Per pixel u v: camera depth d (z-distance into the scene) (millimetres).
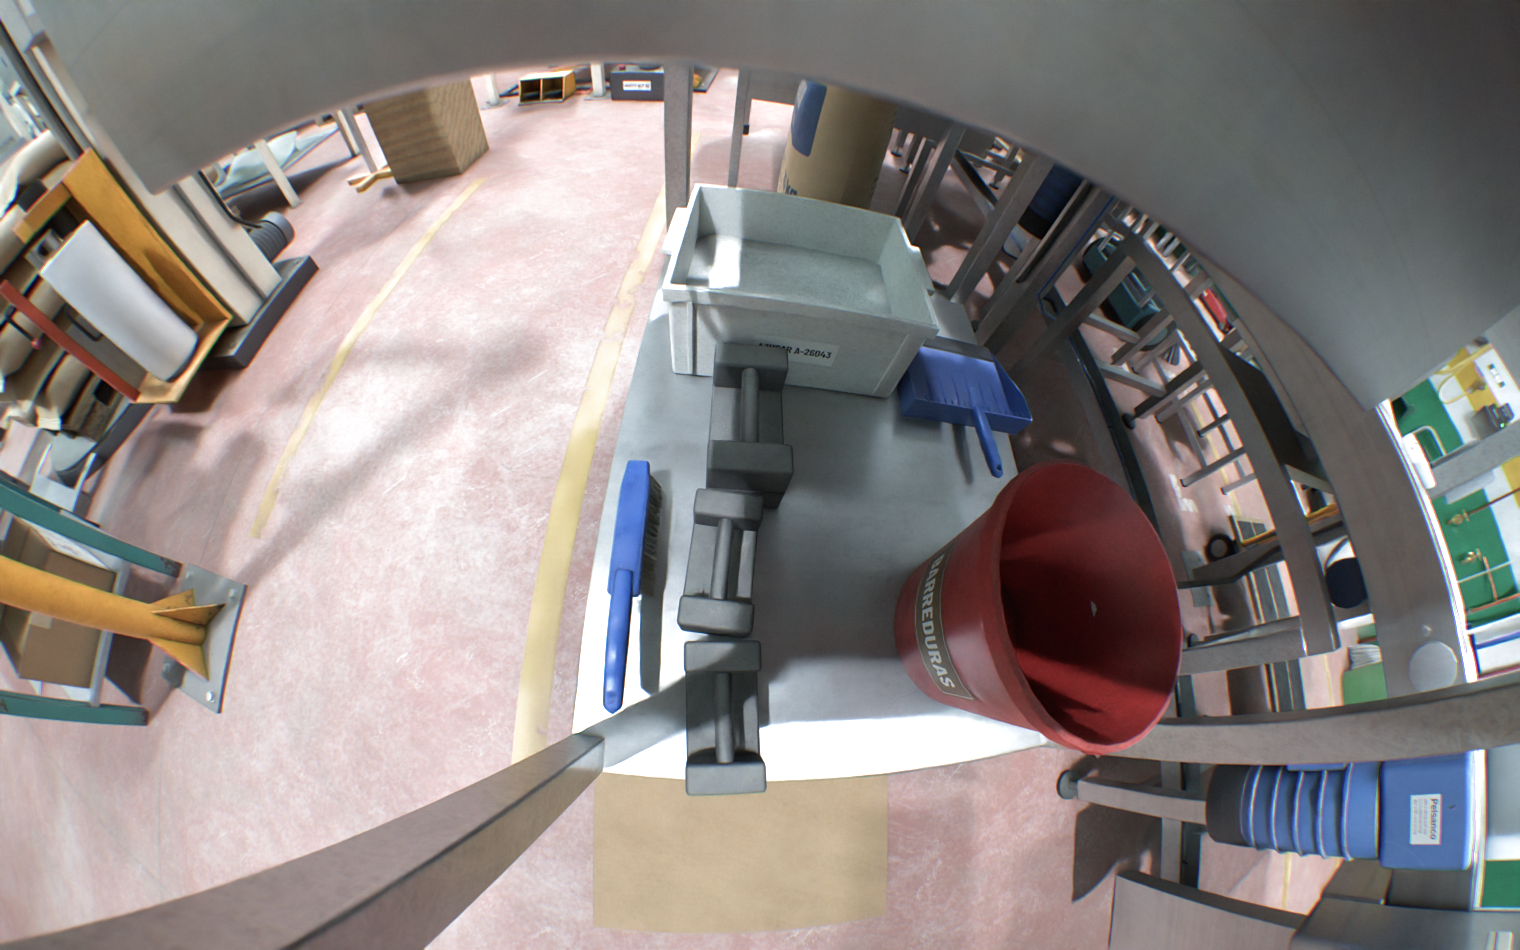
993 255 673
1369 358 56
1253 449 357
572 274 988
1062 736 225
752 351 504
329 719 465
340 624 541
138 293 324
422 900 83
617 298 964
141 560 348
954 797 582
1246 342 361
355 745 461
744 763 330
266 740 403
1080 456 973
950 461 607
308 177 1239
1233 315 1864
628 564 414
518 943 380
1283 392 310
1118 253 585
